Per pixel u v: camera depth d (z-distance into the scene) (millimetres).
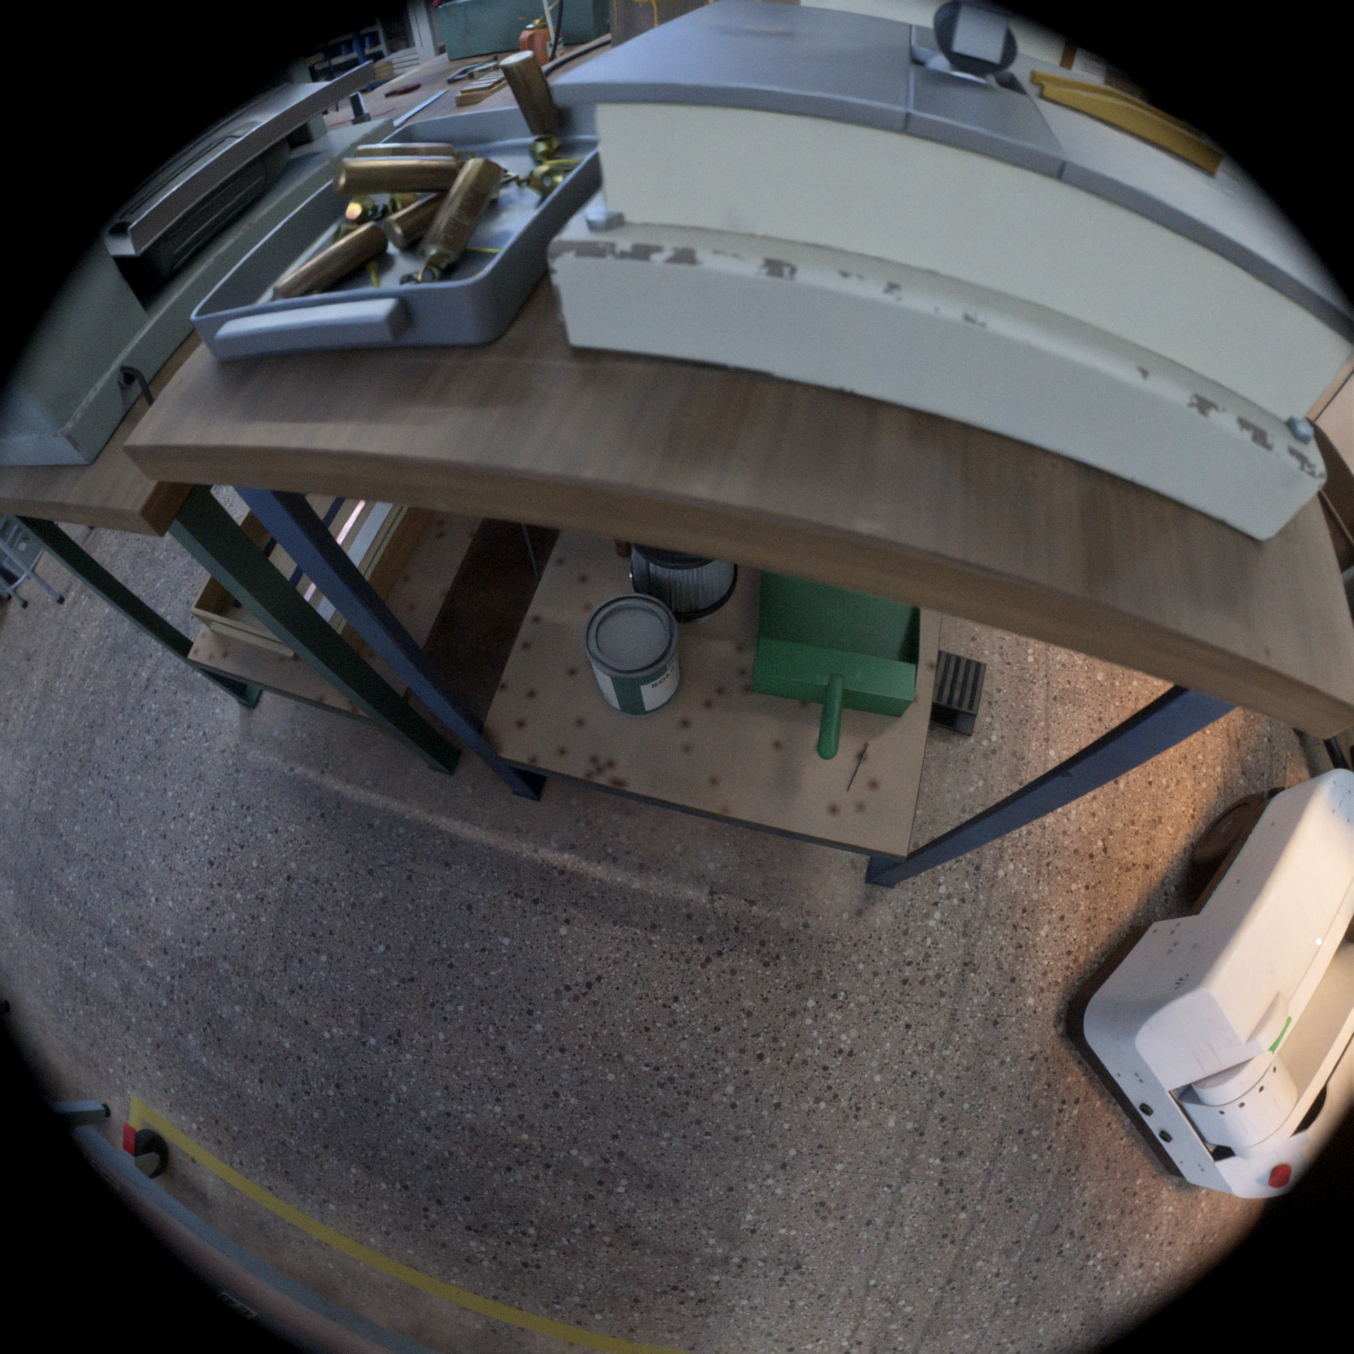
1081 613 225
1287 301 138
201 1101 863
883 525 230
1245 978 603
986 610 244
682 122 165
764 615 937
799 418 249
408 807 1086
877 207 182
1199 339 176
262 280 292
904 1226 821
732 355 247
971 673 1091
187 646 966
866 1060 935
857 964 992
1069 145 137
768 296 215
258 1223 777
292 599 602
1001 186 157
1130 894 1013
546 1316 756
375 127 509
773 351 240
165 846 1046
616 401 253
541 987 982
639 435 246
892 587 249
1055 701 1147
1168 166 147
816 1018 963
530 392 256
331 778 1103
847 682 834
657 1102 916
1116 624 223
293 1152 847
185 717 1147
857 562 241
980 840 662
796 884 1040
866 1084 921
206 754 1118
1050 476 241
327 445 251
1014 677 1164
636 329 244
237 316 247
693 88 145
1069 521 233
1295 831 683
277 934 997
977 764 1106
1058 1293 730
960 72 165
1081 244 165
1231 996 597
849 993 976
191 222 358
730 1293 782
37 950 934
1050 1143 858
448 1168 862
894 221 186
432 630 938
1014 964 981
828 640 923
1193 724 325
